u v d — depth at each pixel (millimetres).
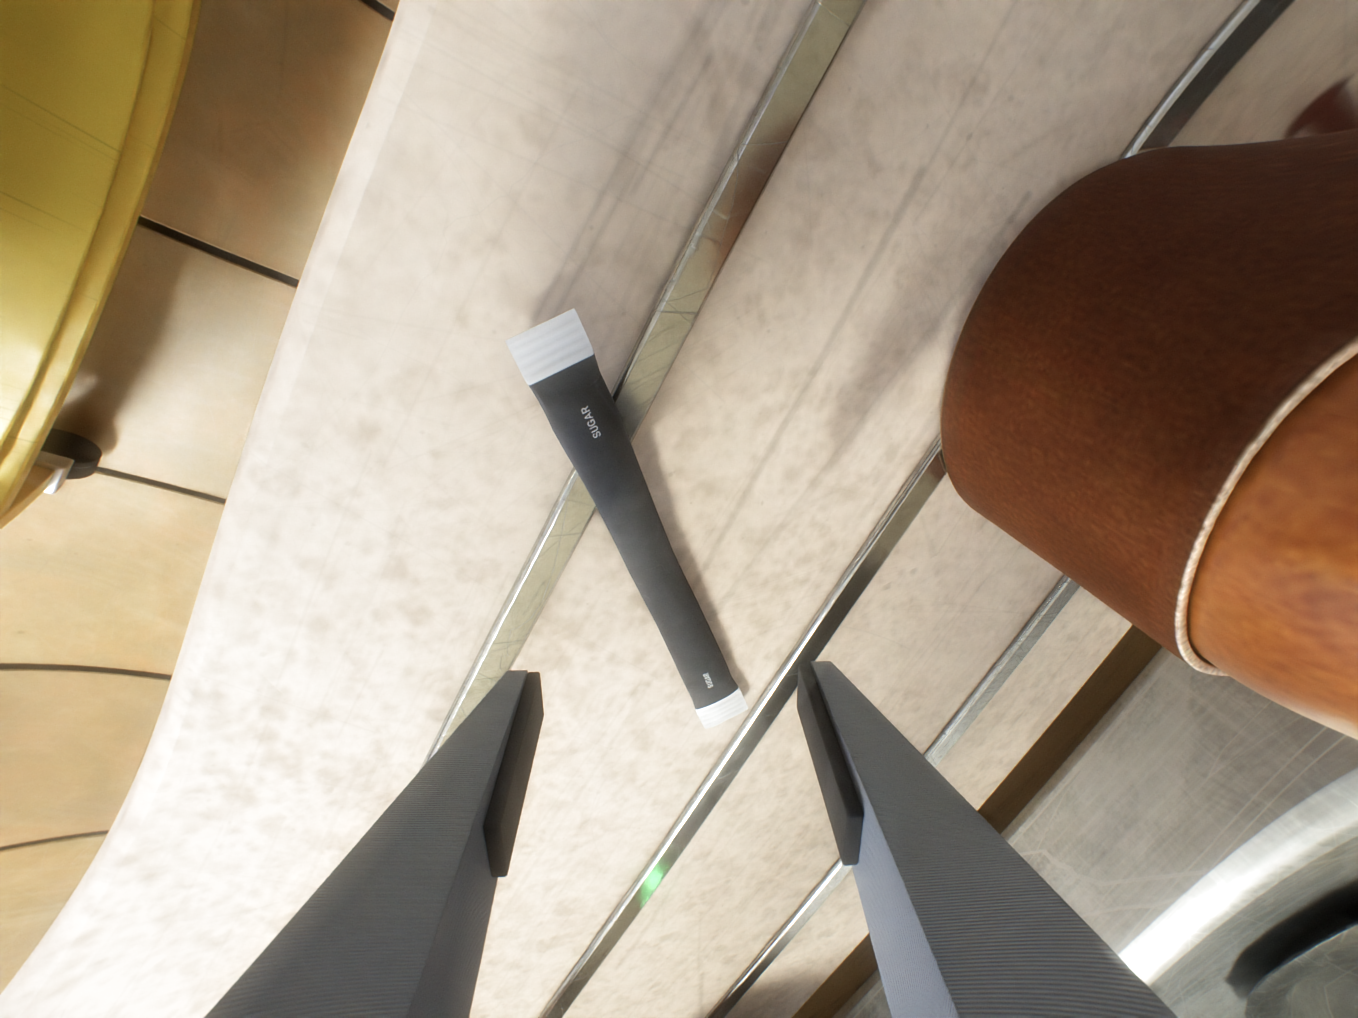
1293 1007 235
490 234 109
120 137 560
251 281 820
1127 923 217
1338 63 149
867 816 84
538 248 113
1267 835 200
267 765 143
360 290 107
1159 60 134
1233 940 216
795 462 151
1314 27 143
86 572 915
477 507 131
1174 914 210
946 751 226
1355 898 217
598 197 112
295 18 722
